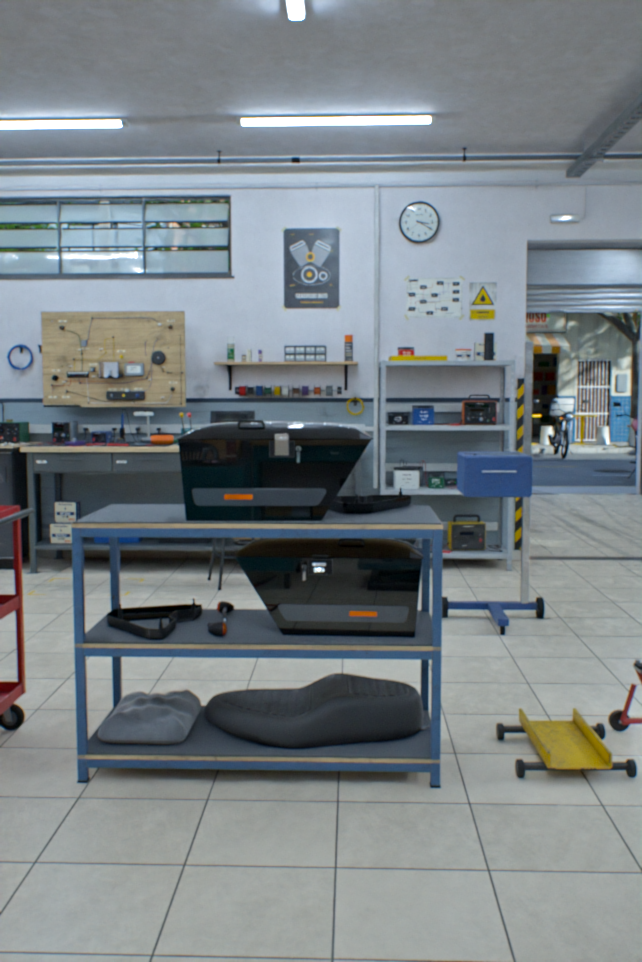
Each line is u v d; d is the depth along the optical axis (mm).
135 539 6764
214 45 4675
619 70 5047
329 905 2325
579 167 6549
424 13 4286
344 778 3092
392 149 6674
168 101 5570
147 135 6302
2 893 2384
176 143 6505
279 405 7115
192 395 7133
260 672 4269
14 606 3463
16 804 2900
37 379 7167
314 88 5337
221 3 4172
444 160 6647
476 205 6929
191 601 5730
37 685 4084
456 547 6830
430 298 6999
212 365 7107
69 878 2457
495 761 3233
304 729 3076
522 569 5253
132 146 6582
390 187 6941
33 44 4658
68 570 6742
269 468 2984
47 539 6920
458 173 6906
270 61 4902
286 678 4179
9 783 3057
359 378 7075
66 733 3506
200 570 6735
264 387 7000
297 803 2904
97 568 6818
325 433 2979
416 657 2979
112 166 6949
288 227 6995
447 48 4721
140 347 6866
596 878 2452
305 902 2339
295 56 4830
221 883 2430
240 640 3033
